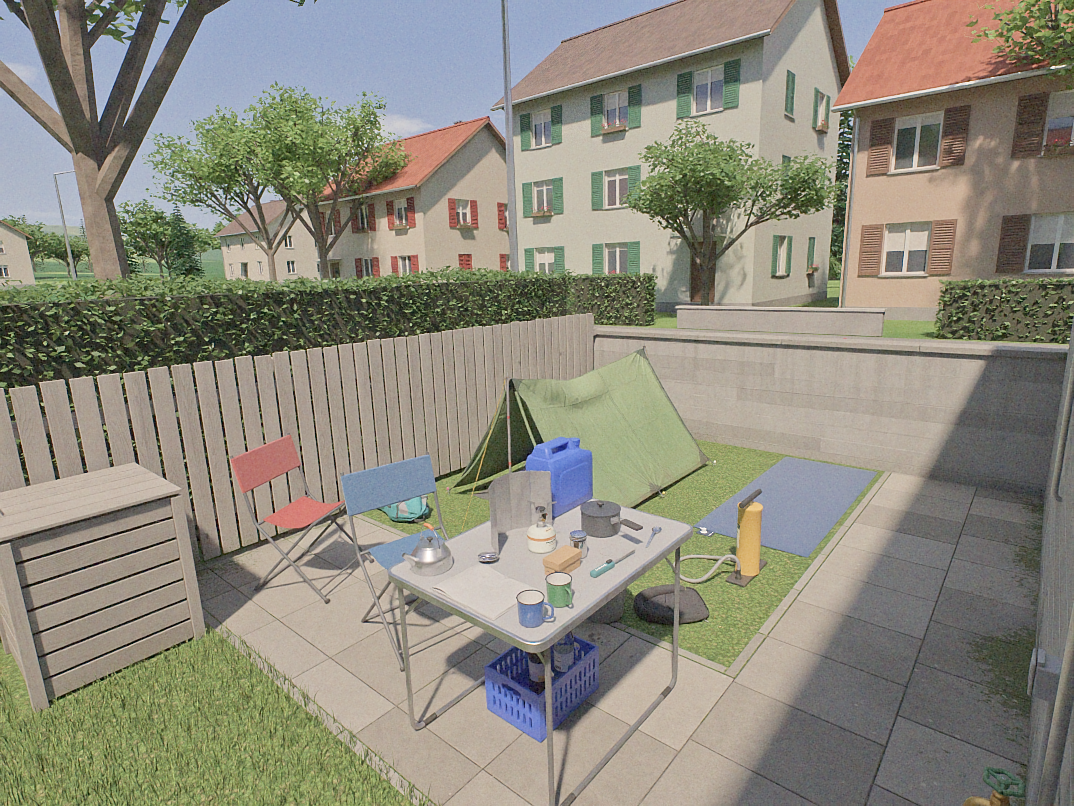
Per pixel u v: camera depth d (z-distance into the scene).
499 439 4.439
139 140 7.352
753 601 3.081
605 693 2.452
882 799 1.930
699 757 2.119
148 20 7.750
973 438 4.466
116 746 2.193
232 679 2.614
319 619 3.049
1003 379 4.286
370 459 4.446
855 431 4.993
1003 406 4.314
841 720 2.266
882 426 4.852
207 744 2.253
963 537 3.704
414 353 4.640
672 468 4.844
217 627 3.008
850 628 2.829
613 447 4.663
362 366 4.299
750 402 5.537
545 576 2.031
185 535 2.804
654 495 4.546
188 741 2.270
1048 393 4.137
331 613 3.100
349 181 32.430
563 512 2.535
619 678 2.539
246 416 3.709
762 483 4.694
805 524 3.939
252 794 2.013
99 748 2.251
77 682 2.556
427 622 2.991
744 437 5.637
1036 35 12.298
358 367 4.275
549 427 4.229
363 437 4.379
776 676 2.519
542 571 2.065
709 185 16.409
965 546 3.589
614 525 2.307
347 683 2.564
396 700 2.451
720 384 5.697
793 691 2.428
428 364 4.759
